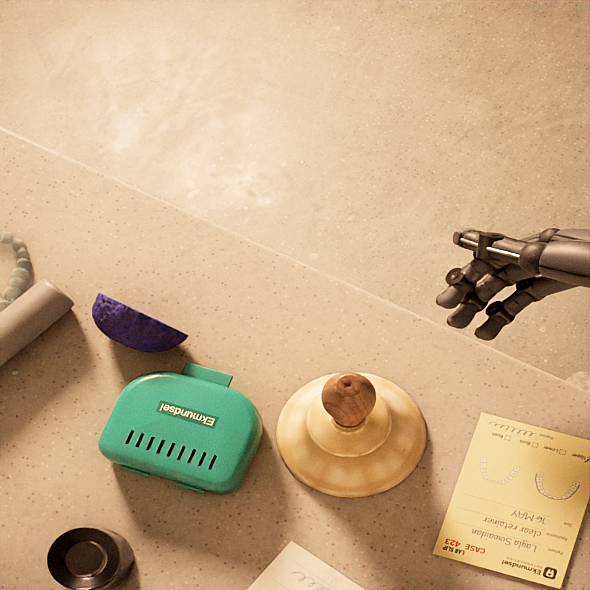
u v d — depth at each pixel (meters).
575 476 0.747
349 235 1.745
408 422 0.748
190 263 0.799
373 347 0.777
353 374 0.620
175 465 0.735
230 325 0.786
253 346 0.782
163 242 0.804
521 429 0.757
